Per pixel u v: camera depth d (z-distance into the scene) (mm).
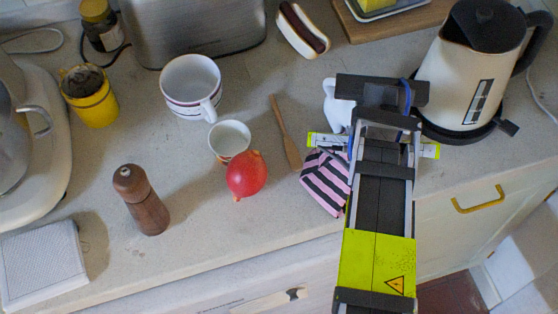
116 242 854
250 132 900
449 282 1725
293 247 903
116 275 827
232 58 1044
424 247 1278
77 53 1055
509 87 1001
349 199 529
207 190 899
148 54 979
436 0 1087
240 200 889
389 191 539
